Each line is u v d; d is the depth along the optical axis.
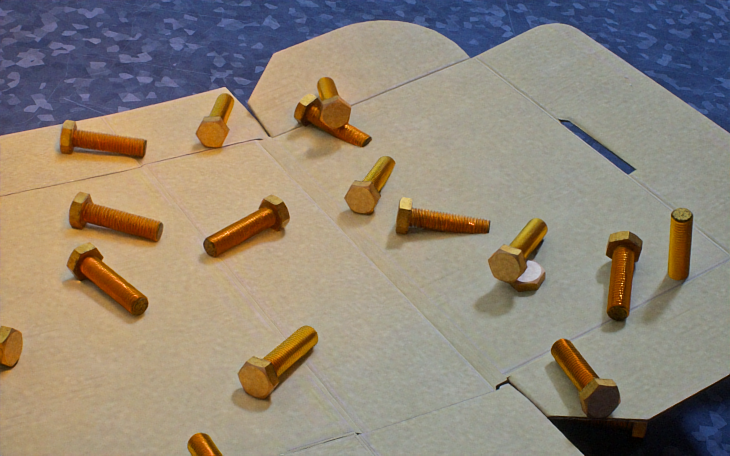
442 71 0.949
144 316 0.745
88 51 1.004
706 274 0.765
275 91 0.937
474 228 0.812
